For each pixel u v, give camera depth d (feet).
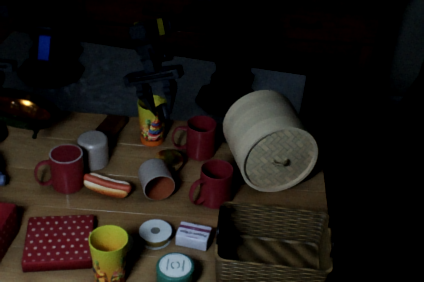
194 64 7.900
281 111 5.559
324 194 5.764
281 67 9.451
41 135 6.196
